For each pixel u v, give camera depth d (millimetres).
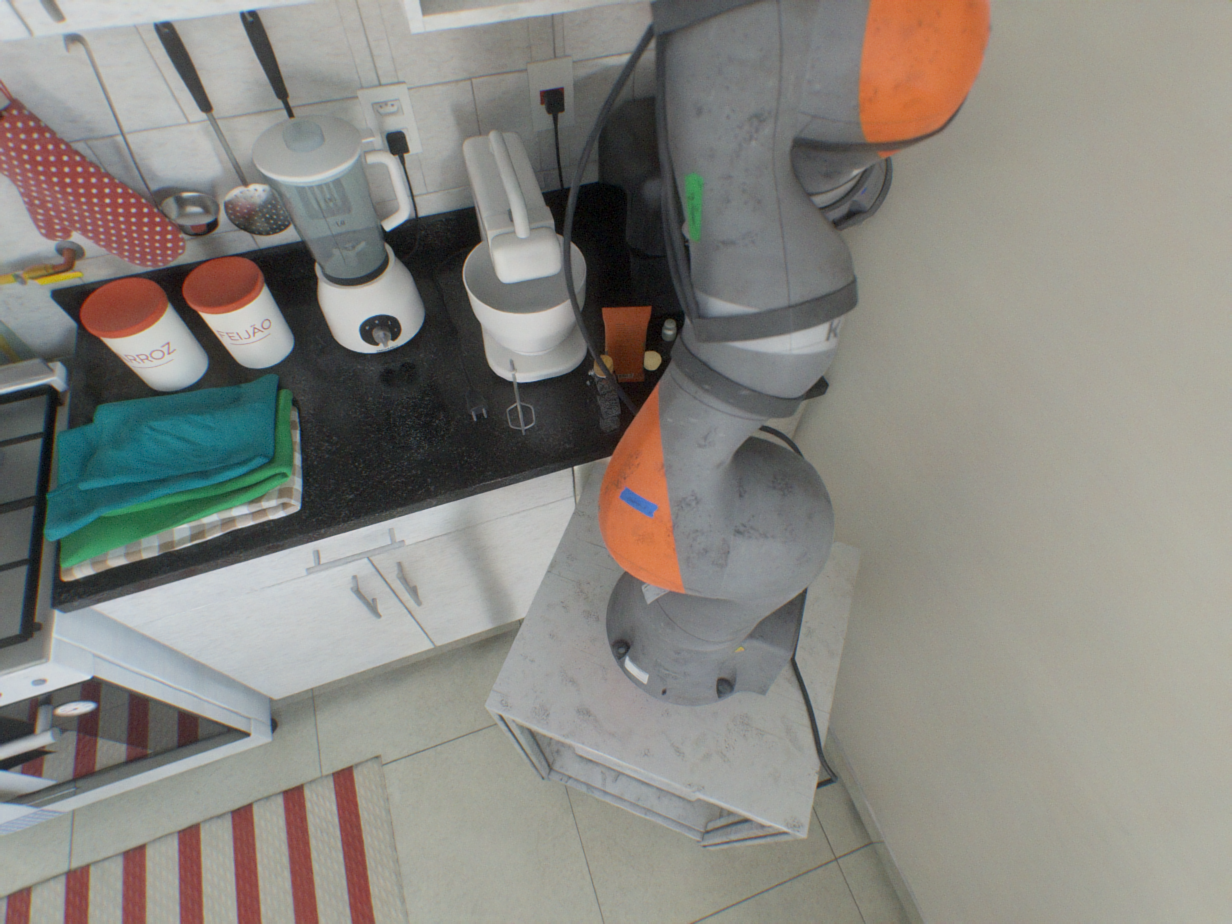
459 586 1458
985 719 1067
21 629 940
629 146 1079
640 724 916
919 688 1231
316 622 1362
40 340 1267
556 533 1405
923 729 1258
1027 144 716
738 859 1590
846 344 1148
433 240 1356
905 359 1008
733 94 459
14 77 931
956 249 852
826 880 1572
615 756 894
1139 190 620
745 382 543
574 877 1562
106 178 979
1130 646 768
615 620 946
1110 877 901
